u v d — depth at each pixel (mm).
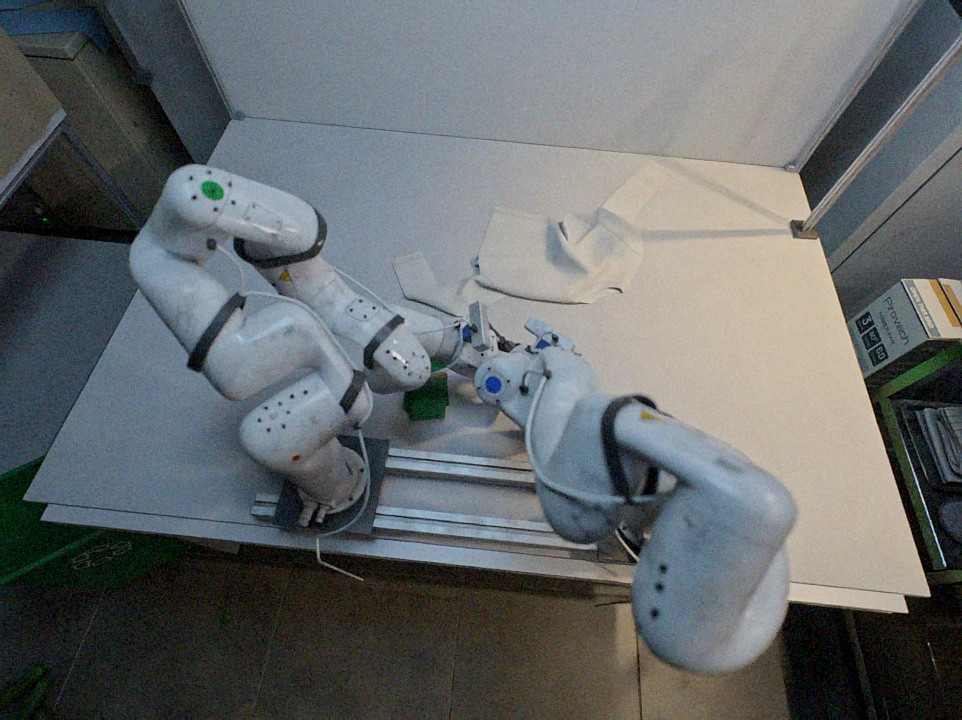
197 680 1518
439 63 1268
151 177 1962
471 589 1669
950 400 1869
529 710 1511
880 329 1461
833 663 1601
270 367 626
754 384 1085
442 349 849
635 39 1172
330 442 743
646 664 1581
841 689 1567
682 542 364
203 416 1004
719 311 1178
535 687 1541
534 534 883
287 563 1689
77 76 1601
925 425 1398
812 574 898
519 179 1375
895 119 1020
